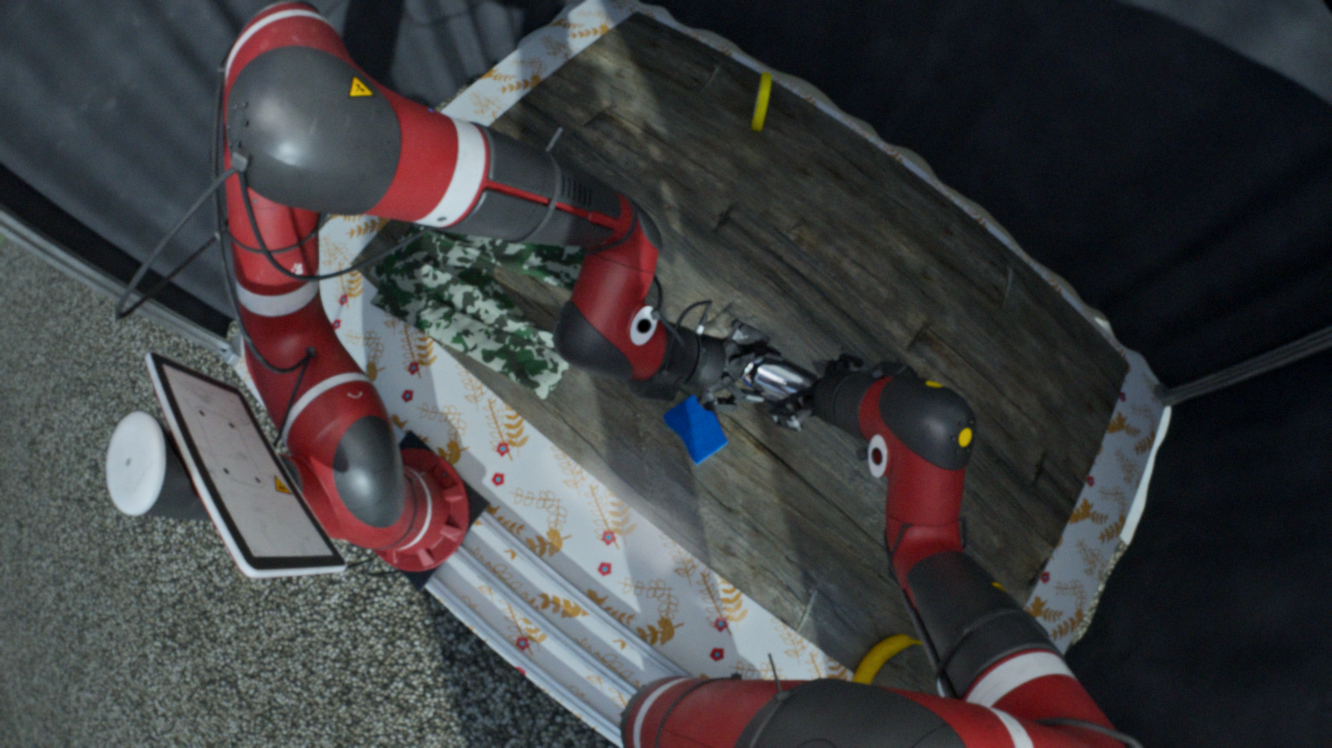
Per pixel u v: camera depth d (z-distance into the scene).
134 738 1.417
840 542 0.923
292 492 0.479
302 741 1.535
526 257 1.010
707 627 0.885
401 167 0.318
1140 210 0.769
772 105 1.124
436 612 1.689
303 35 0.268
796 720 0.222
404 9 0.819
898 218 1.071
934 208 1.083
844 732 0.194
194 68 0.530
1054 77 0.703
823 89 1.132
